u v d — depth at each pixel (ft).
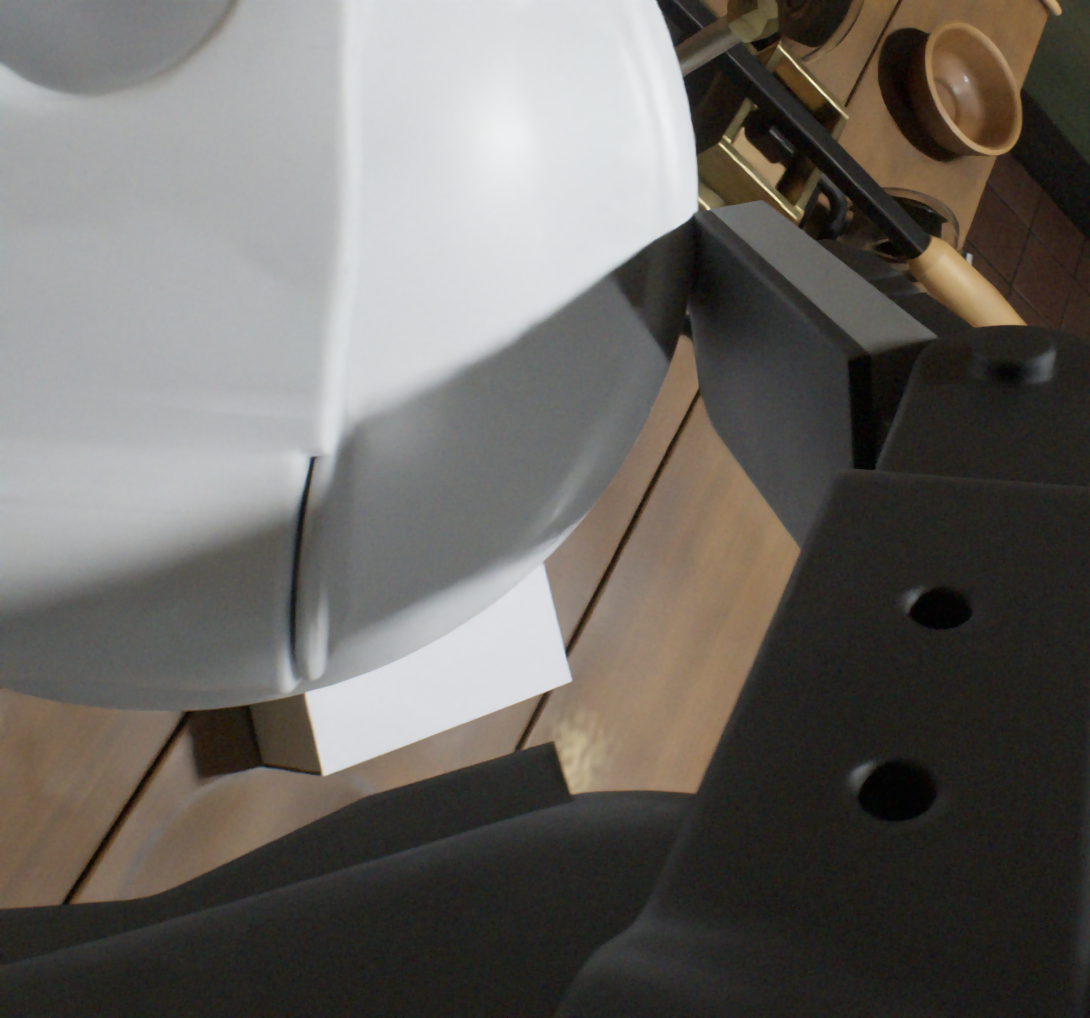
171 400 0.239
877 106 2.661
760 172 2.016
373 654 0.334
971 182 2.820
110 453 0.238
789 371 0.292
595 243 0.318
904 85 2.749
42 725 1.300
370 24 0.272
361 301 0.273
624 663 1.848
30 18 0.247
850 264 0.339
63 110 0.221
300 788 1.475
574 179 0.310
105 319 0.231
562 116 0.307
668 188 0.337
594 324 0.323
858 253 0.347
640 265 0.334
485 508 0.320
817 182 2.246
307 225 0.236
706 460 2.069
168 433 0.241
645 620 1.896
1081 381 0.232
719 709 1.941
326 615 0.262
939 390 0.232
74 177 0.224
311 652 0.249
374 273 0.274
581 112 0.312
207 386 0.240
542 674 1.528
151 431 0.240
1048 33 7.300
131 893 1.310
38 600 0.228
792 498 0.310
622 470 1.948
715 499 2.058
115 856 1.310
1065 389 0.230
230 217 0.232
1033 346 0.237
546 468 0.330
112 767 1.337
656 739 1.847
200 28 0.253
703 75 2.134
